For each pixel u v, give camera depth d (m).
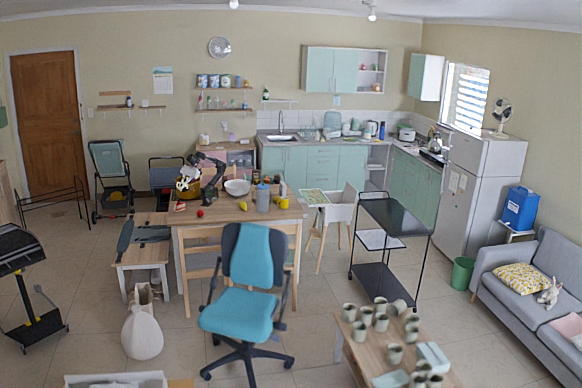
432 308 3.573
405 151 5.179
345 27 5.337
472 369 2.861
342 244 4.636
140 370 2.742
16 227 3.086
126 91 5.013
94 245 4.333
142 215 4.076
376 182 6.074
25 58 4.524
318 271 4.096
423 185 4.868
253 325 2.447
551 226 3.555
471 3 2.847
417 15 4.907
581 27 2.913
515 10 2.815
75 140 5.103
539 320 2.761
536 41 3.520
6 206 4.101
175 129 5.375
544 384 2.668
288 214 3.564
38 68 4.621
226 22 4.976
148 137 5.330
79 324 3.124
